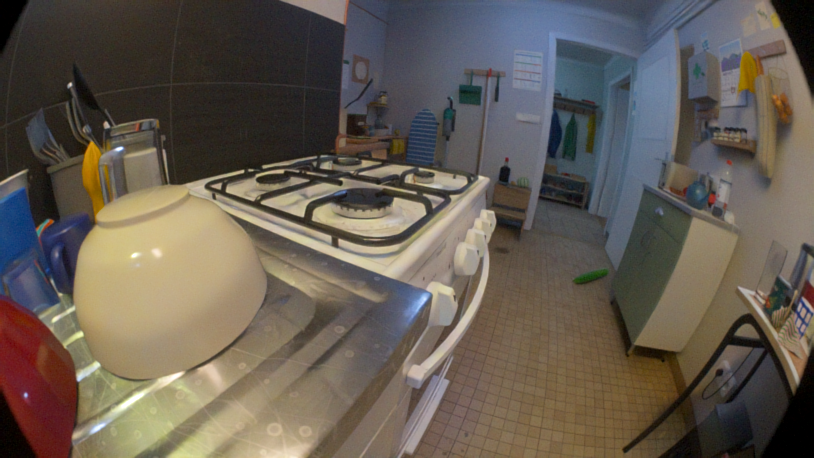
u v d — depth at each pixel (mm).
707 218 590
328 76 760
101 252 75
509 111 2379
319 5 624
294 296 167
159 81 325
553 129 3717
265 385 95
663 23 971
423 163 2867
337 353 118
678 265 717
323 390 96
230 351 113
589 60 3000
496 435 709
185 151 432
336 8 687
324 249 228
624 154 2273
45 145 95
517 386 917
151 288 86
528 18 1935
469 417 795
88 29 125
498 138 2522
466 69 2415
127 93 270
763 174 277
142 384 72
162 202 110
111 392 56
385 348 124
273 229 258
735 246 503
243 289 134
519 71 2191
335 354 117
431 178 530
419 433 553
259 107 577
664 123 1150
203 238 120
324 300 163
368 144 1144
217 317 111
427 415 609
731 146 506
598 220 3206
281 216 281
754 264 340
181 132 411
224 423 71
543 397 845
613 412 678
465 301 661
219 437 64
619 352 1000
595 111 3317
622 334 1123
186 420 67
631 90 1986
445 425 766
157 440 51
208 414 73
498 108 2421
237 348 116
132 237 88
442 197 400
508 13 2006
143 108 314
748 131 366
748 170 407
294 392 93
